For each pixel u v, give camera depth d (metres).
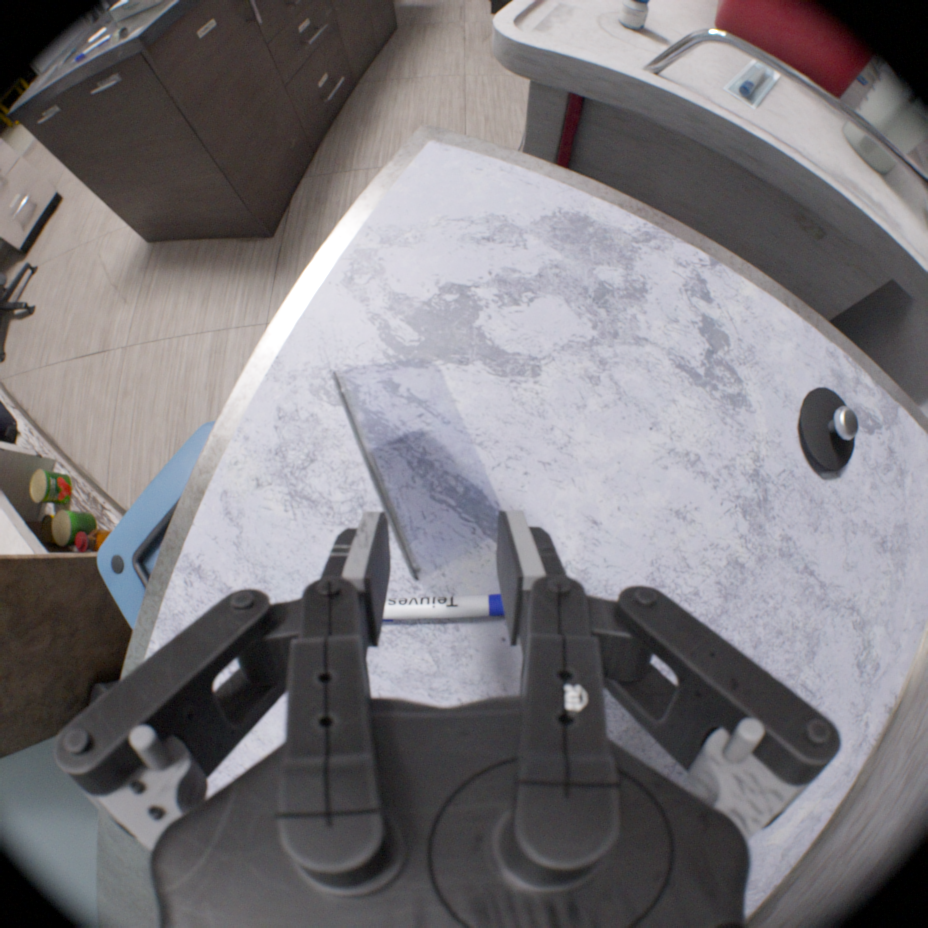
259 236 1.259
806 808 0.185
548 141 0.389
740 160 0.233
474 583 0.215
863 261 0.302
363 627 0.097
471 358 0.228
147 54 0.452
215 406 1.211
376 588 0.109
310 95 1.104
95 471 1.208
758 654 0.203
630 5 0.202
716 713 0.064
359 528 0.121
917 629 0.195
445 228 0.238
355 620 0.084
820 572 0.207
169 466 0.637
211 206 1.082
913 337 0.327
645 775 0.051
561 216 0.237
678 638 0.077
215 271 1.270
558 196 0.239
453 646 0.212
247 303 1.247
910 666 0.194
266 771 0.051
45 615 0.620
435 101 1.331
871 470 0.212
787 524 0.211
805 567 0.208
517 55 0.231
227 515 0.223
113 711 0.053
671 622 0.082
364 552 0.110
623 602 0.089
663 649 0.077
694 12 0.237
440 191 0.242
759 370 0.222
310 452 0.225
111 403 1.233
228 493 0.225
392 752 0.057
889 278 0.291
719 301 0.228
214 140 0.805
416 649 0.212
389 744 0.058
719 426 0.219
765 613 0.206
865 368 0.223
